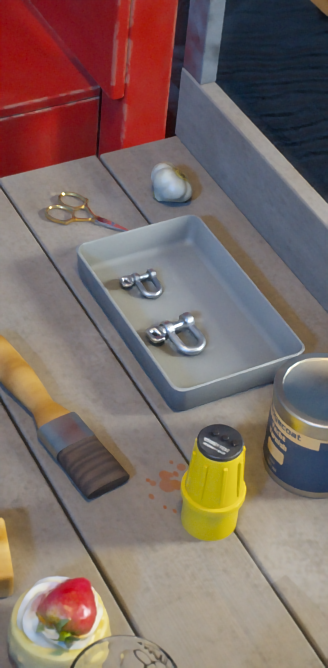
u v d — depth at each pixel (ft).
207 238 4.703
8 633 3.518
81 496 3.949
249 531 3.906
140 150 5.188
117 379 4.300
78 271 4.661
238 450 3.694
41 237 4.777
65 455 3.987
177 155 5.183
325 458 3.897
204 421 4.200
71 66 5.629
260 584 3.774
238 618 3.689
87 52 5.429
